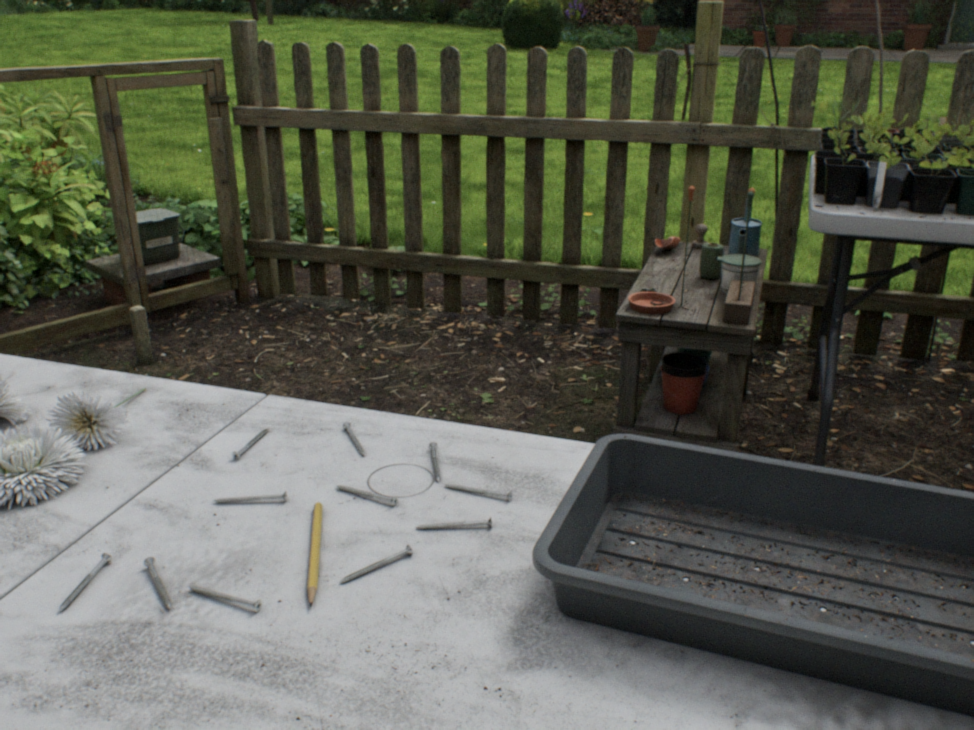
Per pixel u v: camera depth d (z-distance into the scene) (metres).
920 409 2.720
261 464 0.927
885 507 0.786
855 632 0.602
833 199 1.985
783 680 0.638
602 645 0.672
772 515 0.825
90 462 0.932
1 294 3.535
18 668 0.652
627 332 2.229
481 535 0.807
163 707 0.616
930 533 0.777
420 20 18.861
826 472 0.799
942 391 2.831
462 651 0.667
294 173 5.936
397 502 0.855
